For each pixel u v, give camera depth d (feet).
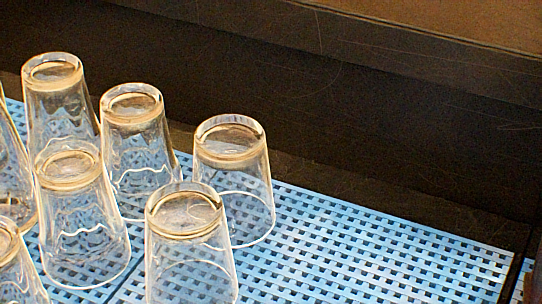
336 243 2.132
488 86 1.949
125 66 2.521
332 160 2.392
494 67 1.913
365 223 2.184
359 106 2.238
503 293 2.035
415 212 2.248
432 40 1.940
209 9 2.161
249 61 2.307
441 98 2.115
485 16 1.986
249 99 2.389
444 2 2.035
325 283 2.028
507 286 2.052
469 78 1.958
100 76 2.592
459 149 2.183
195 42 2.349
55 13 2.514
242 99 2.400
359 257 2.083
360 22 1.993
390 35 1.979
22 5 2.554
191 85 2.452
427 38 1.942
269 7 2.079
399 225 2.174
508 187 2.188
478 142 2.146
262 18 2.107
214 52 2.341
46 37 2.592
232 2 2.117
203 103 2.474
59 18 2.520
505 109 2.055
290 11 2.059
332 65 2.197
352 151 2.341
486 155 2.159
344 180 2.344
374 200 2.283
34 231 2.150
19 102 2.567
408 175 2.306
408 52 1.986
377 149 2.299
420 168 2.274
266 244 2.116
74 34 2.533
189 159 2.368
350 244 2.117
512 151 2.118
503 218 2.231
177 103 2.520
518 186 2.173
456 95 2.091
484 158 2.167
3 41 2.679
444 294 1.994
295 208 2.216
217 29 2.289
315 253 2.093
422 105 2.151
